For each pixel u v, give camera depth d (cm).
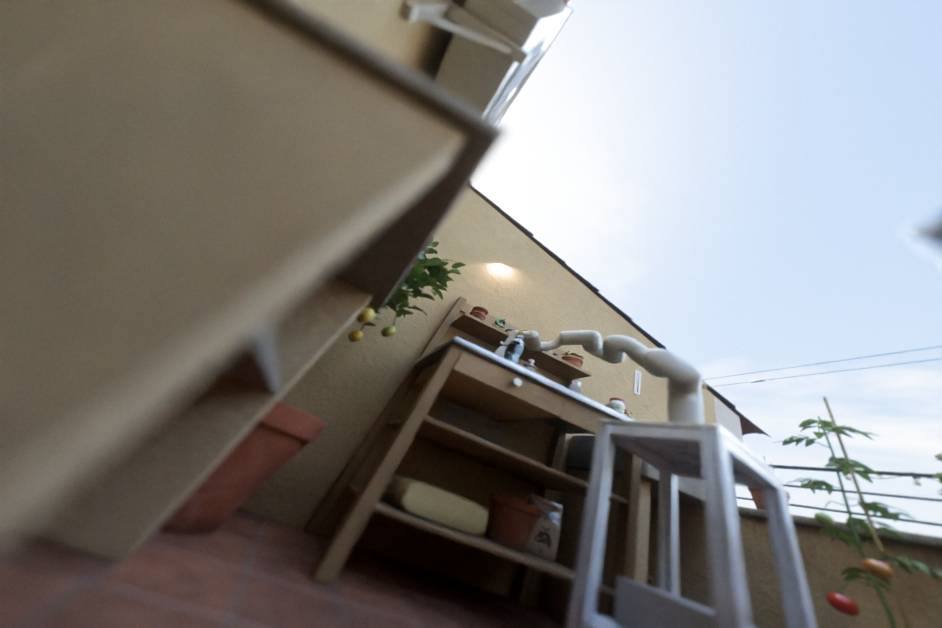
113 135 22.5
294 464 117.2
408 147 35.7
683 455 100.4
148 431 57.7
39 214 18.2
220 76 29.8
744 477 95.6
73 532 48.6
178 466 56.9
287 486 113.2
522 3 89.3
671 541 95.4
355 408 135.3
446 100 40.9
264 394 67.7
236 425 63.1
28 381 14.6
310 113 32.1
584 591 70.8
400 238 65.8
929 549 109.7
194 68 29.0
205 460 58.7
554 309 217.1
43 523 47.9
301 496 113.3
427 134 38.6
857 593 115.2
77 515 49.6
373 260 76.0
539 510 106.7
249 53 33.3
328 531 111.2
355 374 142.6
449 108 40.8
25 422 13.9
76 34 25.8
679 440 82.2
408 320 167.8
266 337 33.1
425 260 142.5
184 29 31.3
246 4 38.1
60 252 17.7
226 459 73.3
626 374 211.7
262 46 34.8
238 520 91.5
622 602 70.2
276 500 110.1
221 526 81.6
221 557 64.3
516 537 100.8
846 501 116.1
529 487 147.0
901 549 114.0
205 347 19.7
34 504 15.8
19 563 41.1
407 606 75.3
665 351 113.5
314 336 78.2
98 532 49.5
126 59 26.5
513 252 231.7
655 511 149.7
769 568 136.5
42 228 17.9
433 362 138.0
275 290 23.0
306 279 27.3
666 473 110.2
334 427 128.5
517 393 114.5
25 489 14.2
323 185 27.8
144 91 25.5
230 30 34.0
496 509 107.2
